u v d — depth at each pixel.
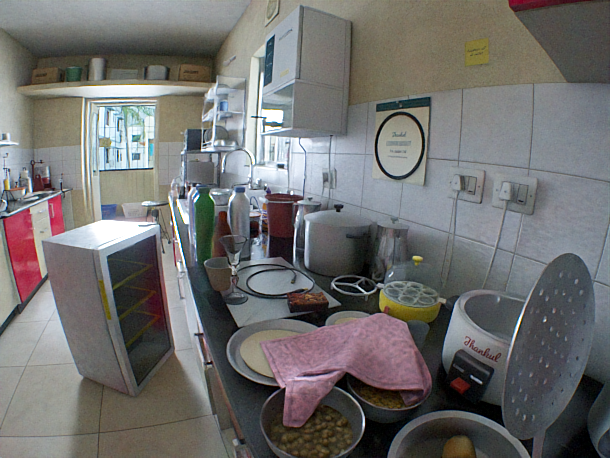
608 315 0.364
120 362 1.156
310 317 0.671
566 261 0.119
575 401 0.332
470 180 0.653
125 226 1.398
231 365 0.482
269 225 1.356
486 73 0.572
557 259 0.114
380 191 0.974
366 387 0.412
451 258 0.718
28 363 1.201
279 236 1.342
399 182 0.882
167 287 2.552
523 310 0.104
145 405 1.192
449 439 0.297
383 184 0.957
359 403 0.357
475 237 0.663
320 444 0.305
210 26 2.619
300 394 0.348
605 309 0.371
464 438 0.285
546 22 0.241
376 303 0.752
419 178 0.808
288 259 1.061
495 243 0.612
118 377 1.191
